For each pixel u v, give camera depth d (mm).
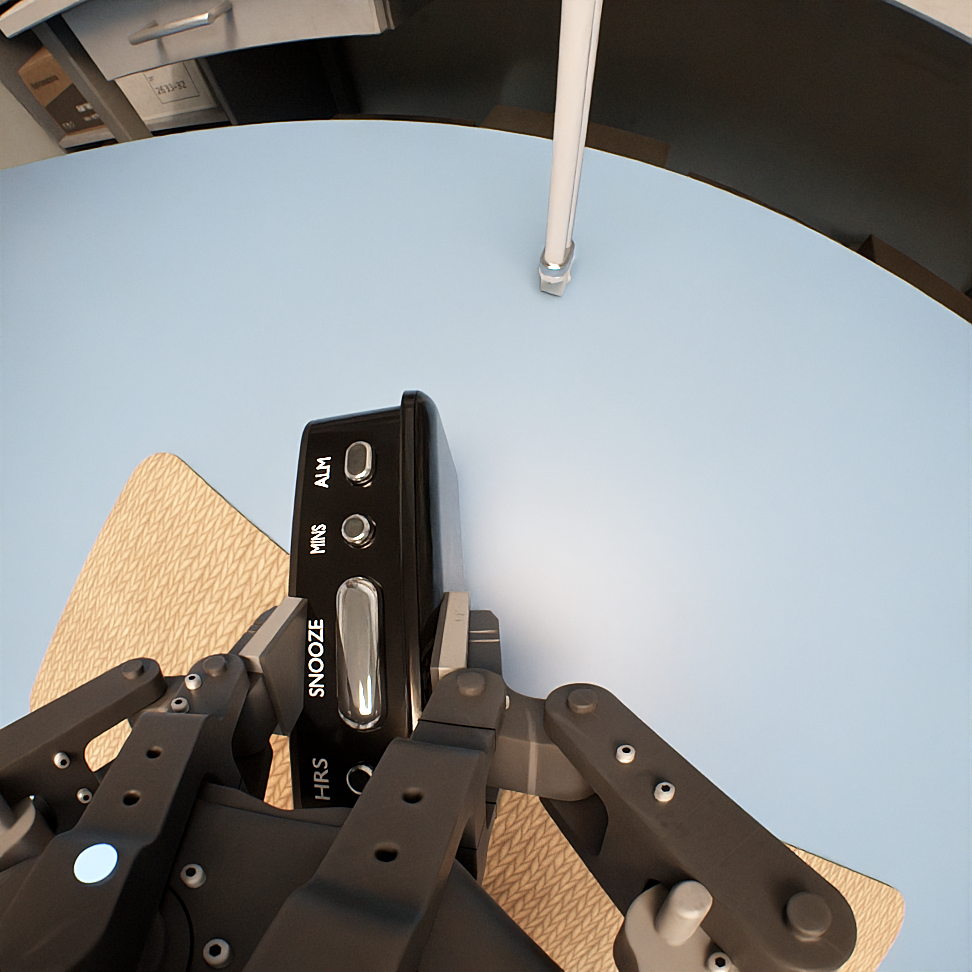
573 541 207
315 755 94
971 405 210
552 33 617
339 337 240
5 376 266
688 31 516
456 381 229
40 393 255
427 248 253
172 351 249
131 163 328
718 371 224
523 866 165
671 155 811
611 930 152
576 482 213
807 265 241
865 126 509
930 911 130
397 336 238
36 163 381
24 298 291
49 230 317
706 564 200
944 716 164
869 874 145
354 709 95
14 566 220
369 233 260
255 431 230
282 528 216
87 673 196
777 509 204
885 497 200
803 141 613
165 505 218
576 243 249
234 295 256
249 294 255
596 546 206
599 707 68
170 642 200
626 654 193
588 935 152
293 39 281
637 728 62
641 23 536
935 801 150
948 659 172
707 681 187
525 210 258
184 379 242
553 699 71
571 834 62
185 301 259
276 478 222
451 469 158
